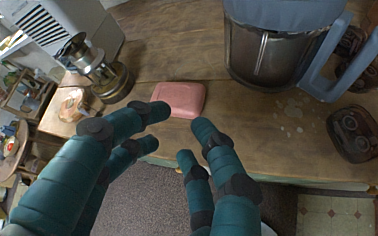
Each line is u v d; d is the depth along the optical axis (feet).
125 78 0.976
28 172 3.860
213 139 0.291
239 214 0.166
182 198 3.055
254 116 0.687
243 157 0.630
